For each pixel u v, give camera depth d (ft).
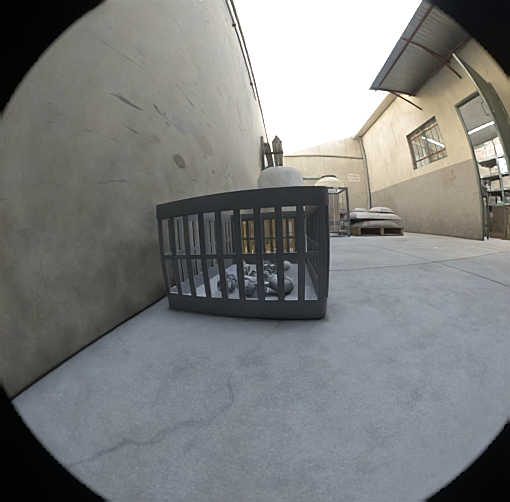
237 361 0.536
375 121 10.330
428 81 2.975
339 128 14.561
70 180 0.362
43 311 0.219
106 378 0.302
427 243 3.340
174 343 0.612
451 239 4.091
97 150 0.474
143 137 0.793
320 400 0.339
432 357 0.336
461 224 4.465
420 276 1.165
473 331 0.309
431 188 6.367
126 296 0.744
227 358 0.551
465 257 1.464
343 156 14.511
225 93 2.222
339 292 1.124
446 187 5.132
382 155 10.986
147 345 0.561
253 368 0.500
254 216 0.785
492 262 0.919
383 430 0.178
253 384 0.425
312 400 0.344
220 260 0.842
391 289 1.029
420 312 0.646
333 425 0.245
